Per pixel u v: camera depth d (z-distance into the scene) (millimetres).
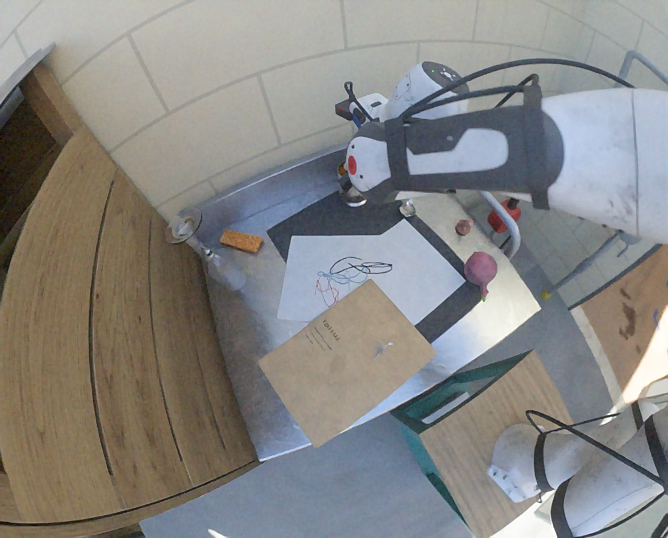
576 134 99
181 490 233
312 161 619
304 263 588
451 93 239
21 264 137
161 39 268
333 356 485
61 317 186
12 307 113
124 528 114
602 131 85
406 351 474
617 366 1011
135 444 213
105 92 281
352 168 284
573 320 1230
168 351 396
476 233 586
